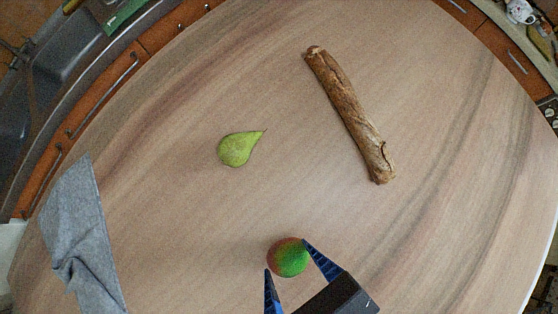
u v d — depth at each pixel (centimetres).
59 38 44.1
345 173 36.0
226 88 40.2
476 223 33.0
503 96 40.6
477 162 36.2
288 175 36.0
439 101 39.6
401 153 36.8
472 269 30.7
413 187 35.2
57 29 41.8
